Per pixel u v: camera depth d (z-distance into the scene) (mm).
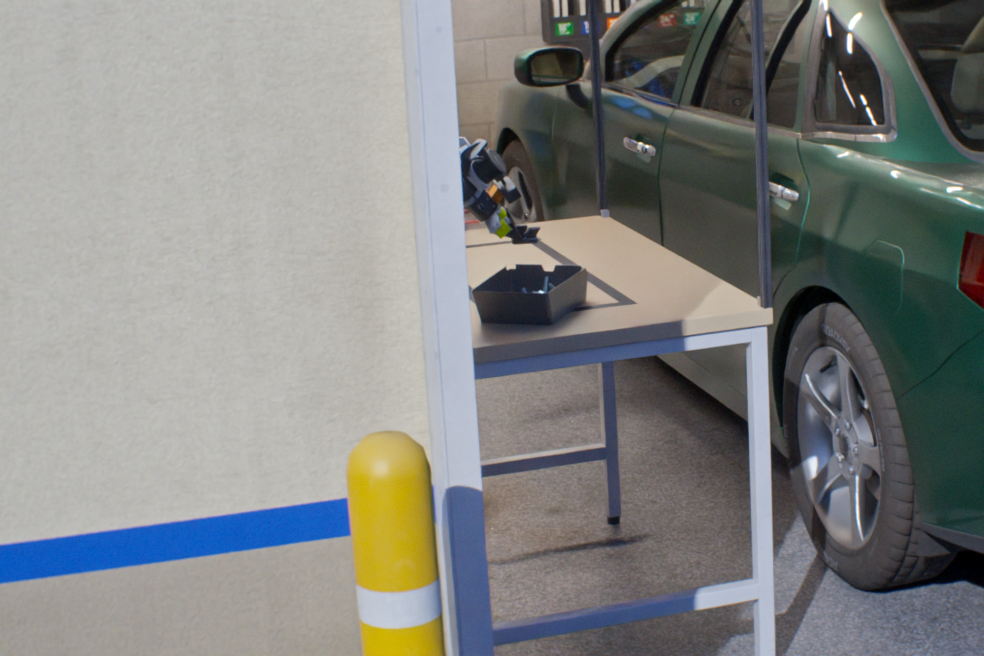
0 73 2615
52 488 2754
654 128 5767
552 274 4196
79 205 2687
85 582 2797
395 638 2567
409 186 2835
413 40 2711
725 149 5237
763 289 4031
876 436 4448
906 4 4977
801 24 5573
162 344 2765
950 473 4171
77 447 2754
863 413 4707
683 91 5675
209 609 2865
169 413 2788
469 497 2868
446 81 2731
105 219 2703
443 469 2851
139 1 2657
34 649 2791
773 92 5641
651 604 4106
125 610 2824
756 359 4068
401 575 2548
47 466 2746
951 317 4103
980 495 4104
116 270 2723
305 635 2921
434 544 2584
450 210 2771
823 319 4640
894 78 4589
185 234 2744
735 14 5600
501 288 4166
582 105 6393
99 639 2820
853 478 4657
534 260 4585
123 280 2729
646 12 6063
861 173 4474
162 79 2690
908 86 4547
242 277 2783
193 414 2800
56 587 2784
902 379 4272
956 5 9646
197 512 2831
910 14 9482
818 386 4834
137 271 2733
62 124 2657
